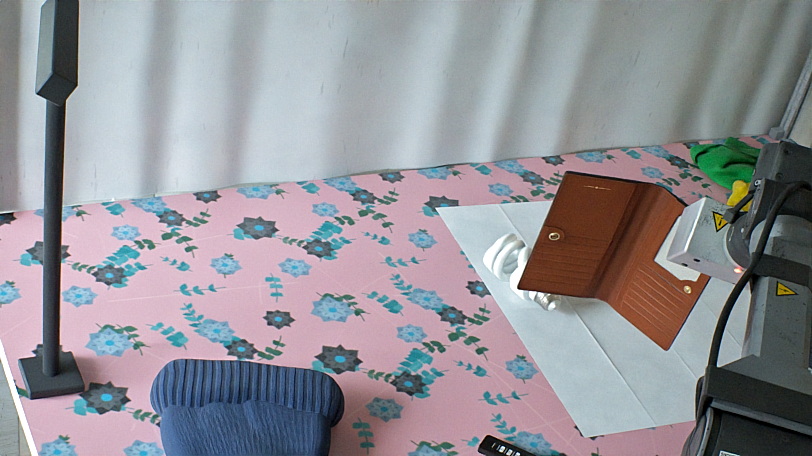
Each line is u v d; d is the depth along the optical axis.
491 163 1.883
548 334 1.560
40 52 1.073
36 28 1.430
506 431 1.400
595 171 1.919
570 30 1.791
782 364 0.824
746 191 1.863
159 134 1.608
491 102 1.815
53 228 1.205
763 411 0.788
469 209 1.767
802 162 1.032
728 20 1.921
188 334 1.442
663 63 1.915
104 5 1.455
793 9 1.971
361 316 1.526
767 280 0.900
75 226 1.574
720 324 0.848
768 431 0.784
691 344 1.594
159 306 1.474
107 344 1.403
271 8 1.561
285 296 1.533
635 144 2.005
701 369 1.554
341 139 1.738
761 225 0.959
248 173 1.715
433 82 1.744
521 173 1.874
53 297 1.259
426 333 1.521
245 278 1.548
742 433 0.778
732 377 0.806
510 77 1.796
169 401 1.291
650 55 1.895
